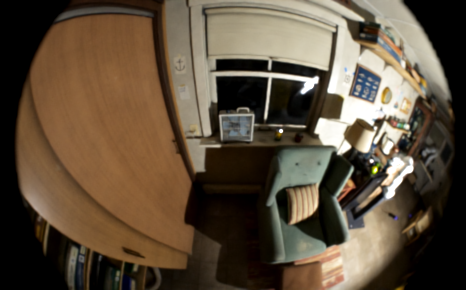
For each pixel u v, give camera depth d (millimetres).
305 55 765
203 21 619
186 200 1266
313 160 1034
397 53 317
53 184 115
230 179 1670
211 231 1419
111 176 389
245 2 523
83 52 161
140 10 327
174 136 1054
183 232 1078
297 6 497
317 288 590
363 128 701
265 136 1231
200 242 1301
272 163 979
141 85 567
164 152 881
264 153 1376
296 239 962
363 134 709
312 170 1083
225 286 897
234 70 975
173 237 863
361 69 712
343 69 766
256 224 1488
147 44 519
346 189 1169
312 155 1016
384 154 1090
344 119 1076
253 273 1016
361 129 717
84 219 217
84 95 232
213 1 509
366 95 860
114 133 416
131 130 531
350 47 624
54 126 122
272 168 940
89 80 237
